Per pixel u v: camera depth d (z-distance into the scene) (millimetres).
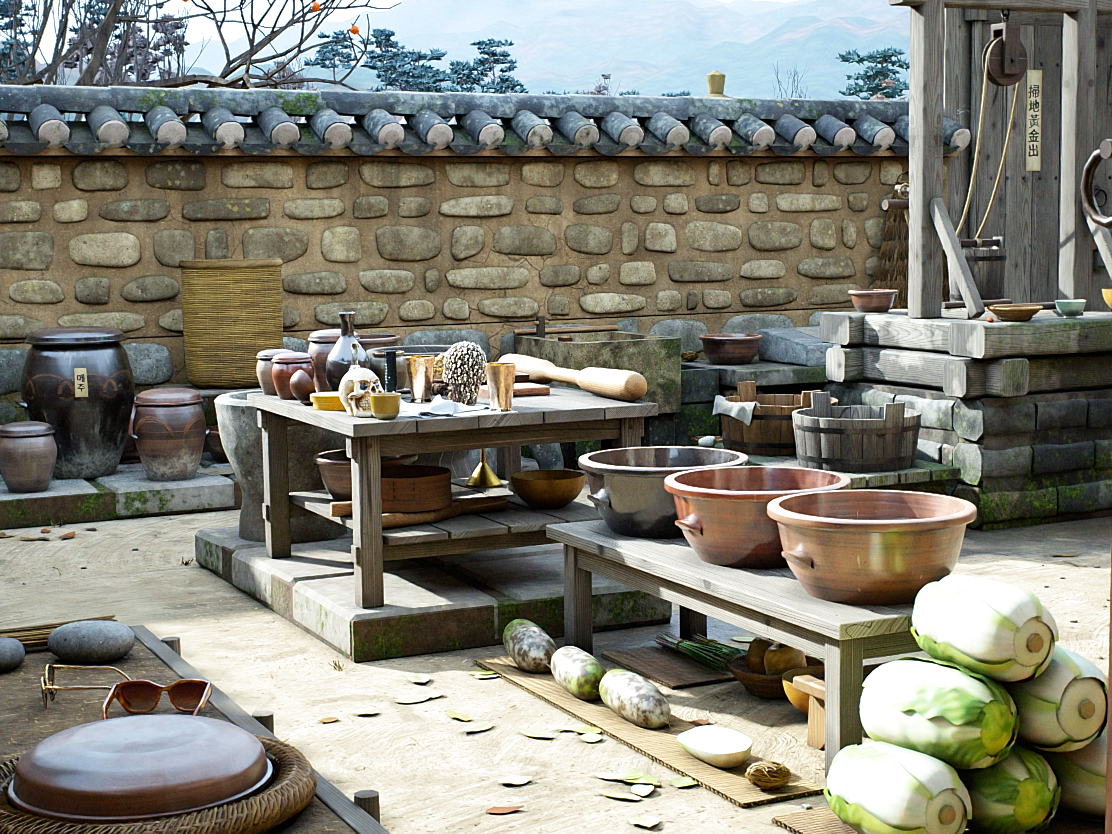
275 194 7788
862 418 6353
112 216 7482
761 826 3251
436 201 8118
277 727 3932
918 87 6421
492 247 8260
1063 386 6324
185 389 6880
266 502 5258
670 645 4502
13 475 6573
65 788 2121
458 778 3556
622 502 4291
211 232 7669
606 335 8430
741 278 8860
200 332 7232
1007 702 3064
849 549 3495
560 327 8421
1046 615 3079
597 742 3784
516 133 8297
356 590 4589
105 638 3008
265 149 7628
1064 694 3091
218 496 6854
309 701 4141
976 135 9358
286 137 7670
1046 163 9609
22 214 7317
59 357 6848
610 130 8439
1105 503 6411
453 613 4590
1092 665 3137
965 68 9356
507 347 8314
